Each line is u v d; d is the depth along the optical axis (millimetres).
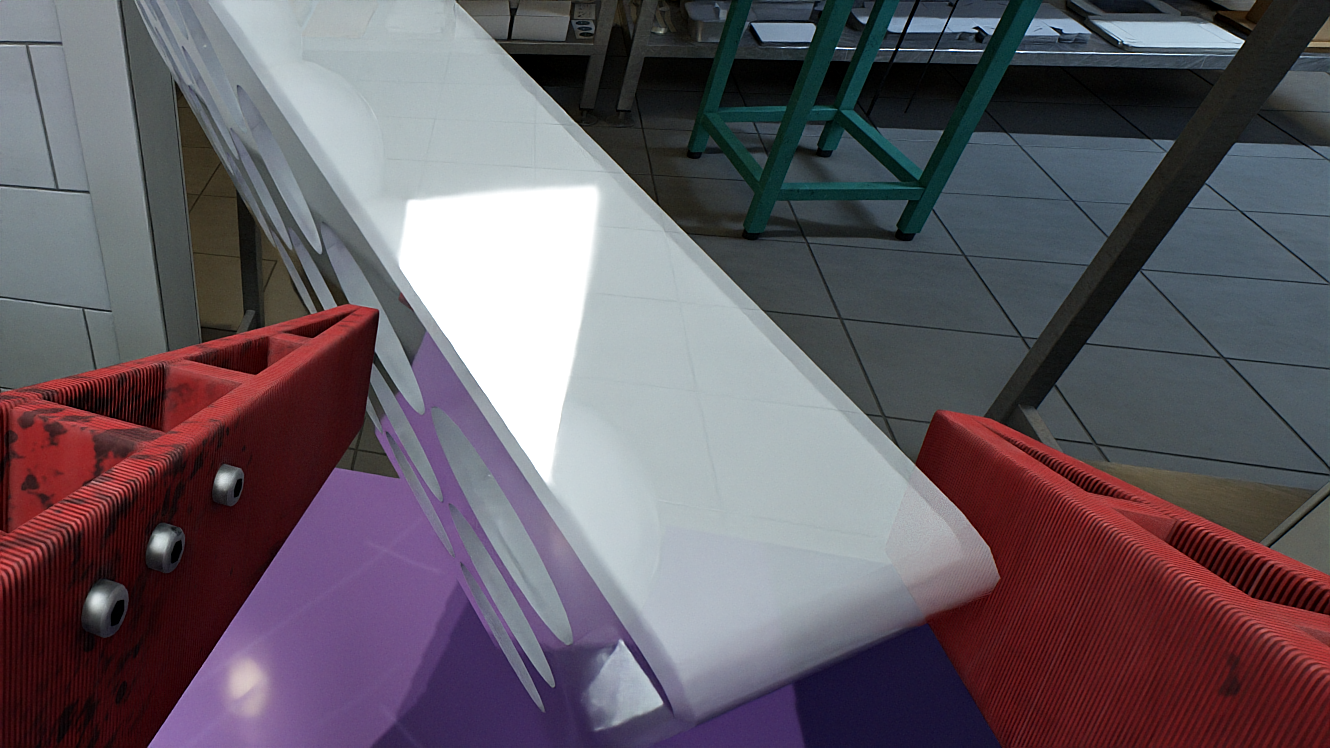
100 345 962
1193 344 1548
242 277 1636
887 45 2167
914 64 2614
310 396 72
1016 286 1726
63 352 990
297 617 481
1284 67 957
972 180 2058
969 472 66
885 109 2395
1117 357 1540
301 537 526
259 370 76
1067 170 2054
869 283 1778
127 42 721
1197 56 1962
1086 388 1488
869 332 1657
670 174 2218
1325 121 2121
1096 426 1418
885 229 1929
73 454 50
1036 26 2117
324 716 434
